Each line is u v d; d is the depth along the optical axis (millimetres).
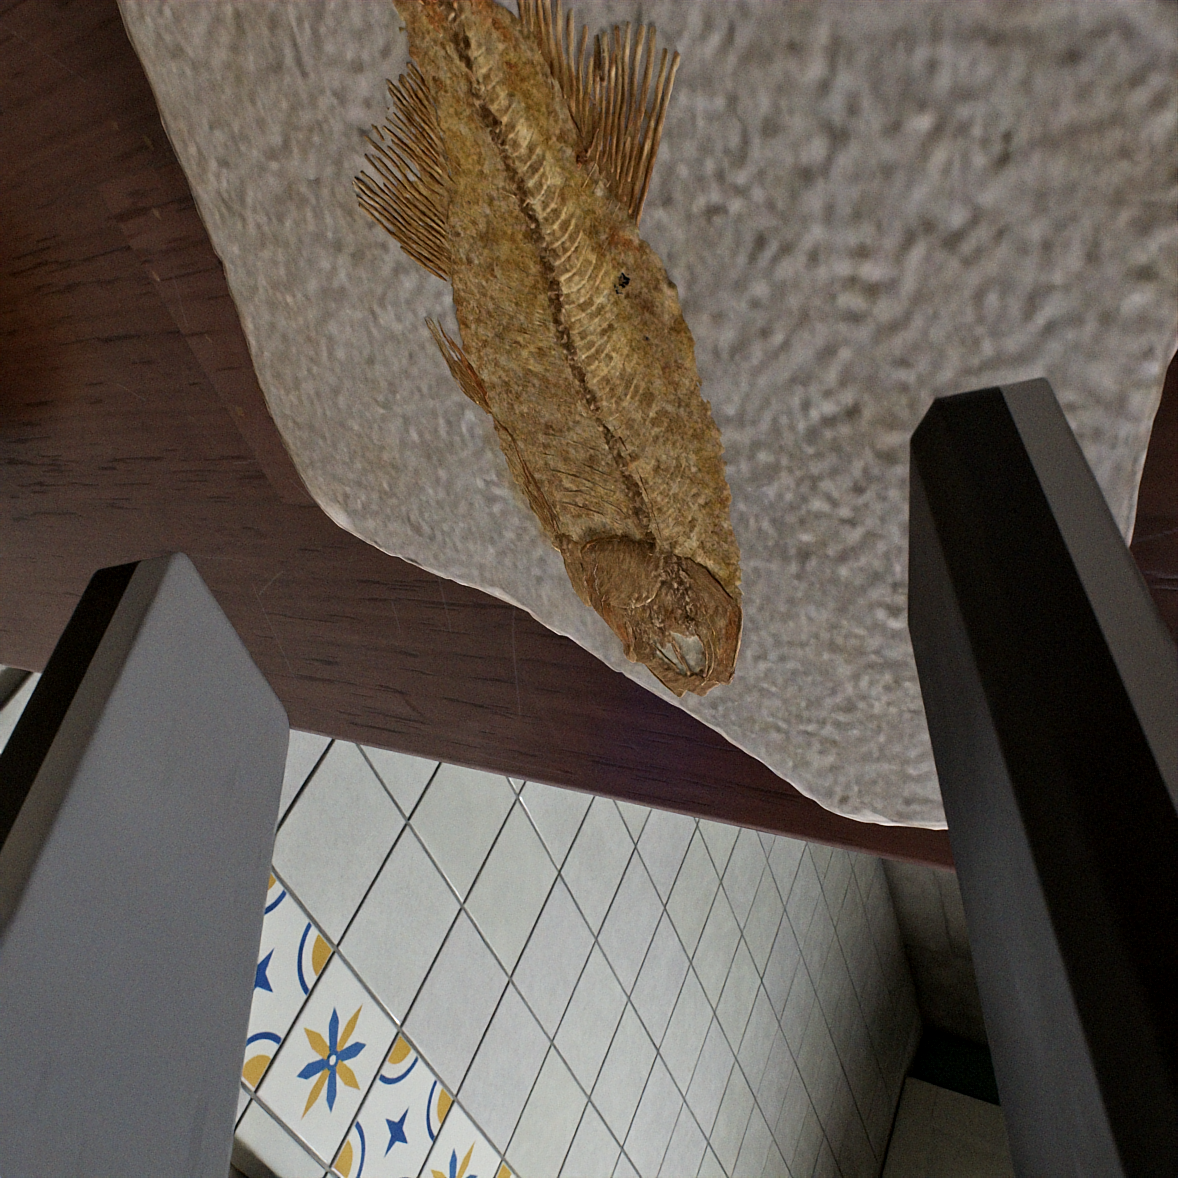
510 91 88
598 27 81
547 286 100
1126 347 77
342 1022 749
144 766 69
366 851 761
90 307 161
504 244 100
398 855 790
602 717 164
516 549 131
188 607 77
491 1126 903
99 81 127
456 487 129
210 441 169
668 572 119
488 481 125
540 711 173
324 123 101
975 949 65
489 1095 899
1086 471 58
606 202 91
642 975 1114
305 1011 719
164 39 104
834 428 95
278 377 132
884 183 78
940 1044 2073
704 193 86
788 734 128
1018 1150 58
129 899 66
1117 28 64
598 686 159
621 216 91
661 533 115
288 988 705
